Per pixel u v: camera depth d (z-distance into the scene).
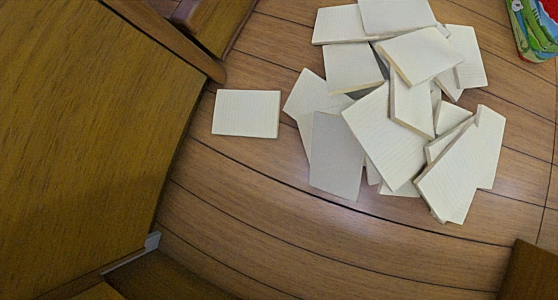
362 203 0.404
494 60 0.493
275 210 0.398
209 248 0.369
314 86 0.419
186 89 0.345
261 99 0.451
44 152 0.129
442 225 0.388
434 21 0.409
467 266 0.358
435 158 0.318
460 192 0.311
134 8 0.201
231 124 0.436
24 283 0.104
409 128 0.322
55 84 0.132
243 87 0.469
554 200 0.389
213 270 0.354
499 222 0.383
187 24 0.319
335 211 0.400
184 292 0.283
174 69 0.302
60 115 0.142
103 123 0.196
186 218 0.385
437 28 0.433
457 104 0.460
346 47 0.465
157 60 0.262
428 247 0.375
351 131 0.329
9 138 0.098
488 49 0.501
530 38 0.446
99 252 0.200
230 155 0.427
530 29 0.443
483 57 0.494
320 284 0.355
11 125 0.099
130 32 0.204
